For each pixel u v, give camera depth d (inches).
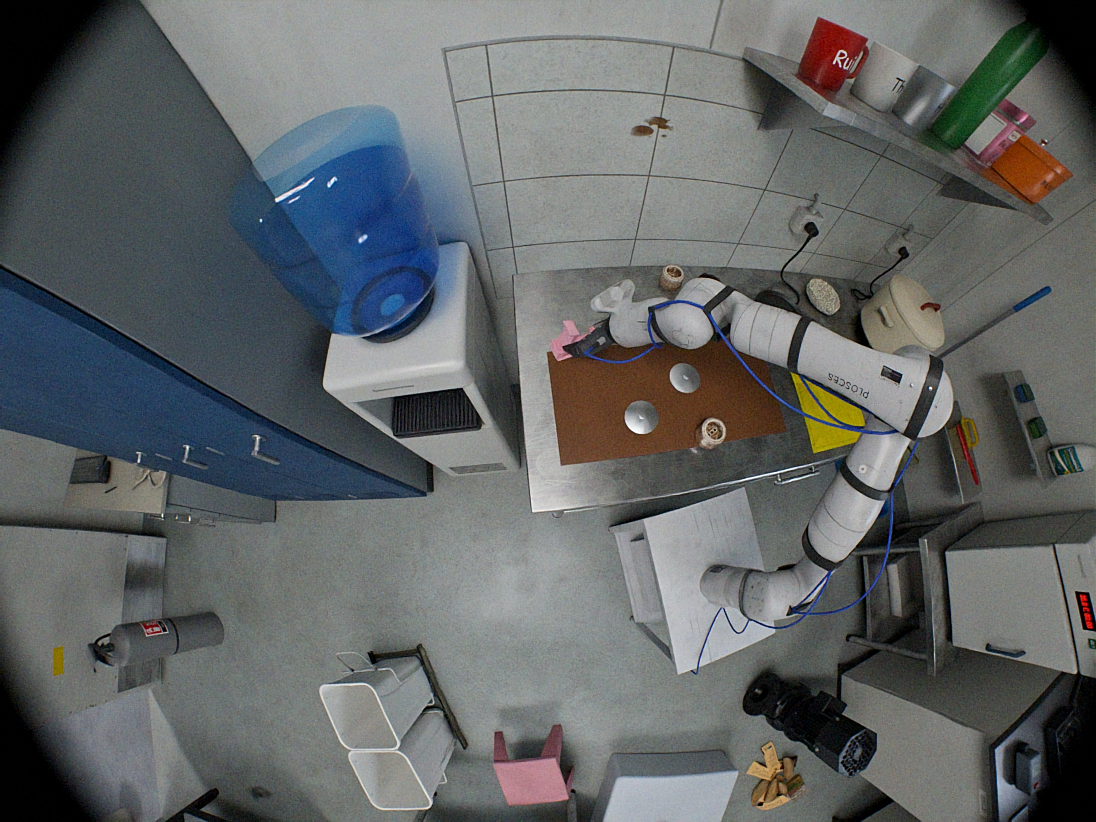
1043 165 8.37
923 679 27.14
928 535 32.11
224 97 10.11
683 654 27.90
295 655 46.71
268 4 6.93
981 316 30.77
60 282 4.96
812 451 28.84
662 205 27.70
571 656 49.78
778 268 36.00
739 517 32.34
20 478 21.83
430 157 20.63
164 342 10.67
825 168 21.02
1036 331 21.73
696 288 17.23
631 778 34.72
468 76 14.88
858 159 19.03
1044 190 9.32
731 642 28.00
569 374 31.17
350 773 38.05
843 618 48.64
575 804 35.36
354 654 48.21
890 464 12.49
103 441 16.10
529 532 56.91
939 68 9.34
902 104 10.31
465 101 16.68
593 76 15.81
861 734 24.52
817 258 33.53
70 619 23.68
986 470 31.98
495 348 42.30
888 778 22.82
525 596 53.35
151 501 27.92
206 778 31.21
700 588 30.00
